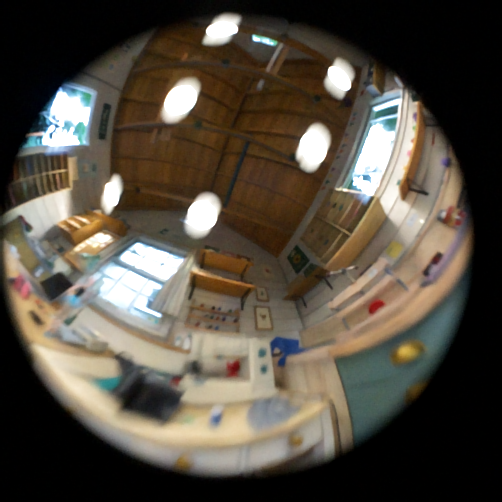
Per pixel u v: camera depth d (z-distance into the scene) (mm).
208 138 1574
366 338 111
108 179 947
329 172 976
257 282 1269
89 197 726
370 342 95
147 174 1460
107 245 715
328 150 927
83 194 605
